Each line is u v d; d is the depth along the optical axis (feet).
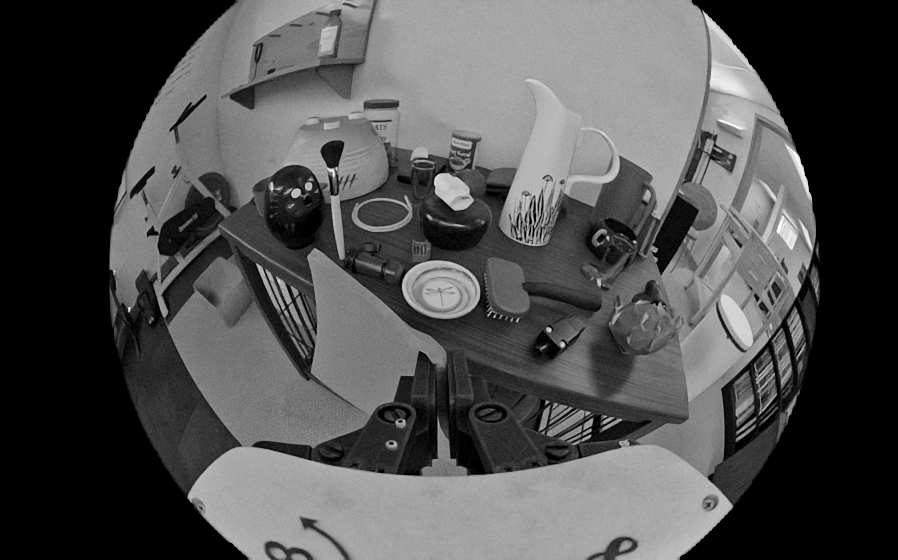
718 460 1.919
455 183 1.245
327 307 0.490
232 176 4.061
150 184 1.679
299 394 2.590
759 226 12.972
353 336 0.557
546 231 1.495
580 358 0.999
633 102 1.552
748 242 2.849
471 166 2.108
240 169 3.804
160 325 2.124
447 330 1.013
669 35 0.855
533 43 1.546
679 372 0.975
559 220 1.868
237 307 2.962
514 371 0.921
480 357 0.947
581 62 1.516
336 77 1.973
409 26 1.678
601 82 1.567
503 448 0.168
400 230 1.440
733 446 1.789
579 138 1.178
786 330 1.605
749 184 3.815
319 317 0.585
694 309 5.216
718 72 2.644
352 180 1.543
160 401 1.195
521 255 1.452
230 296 2.758
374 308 0.313
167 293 2.663
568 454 0.170
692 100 1.208
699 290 4.861
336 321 0.534
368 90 2.266
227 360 2.502
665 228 2.559
